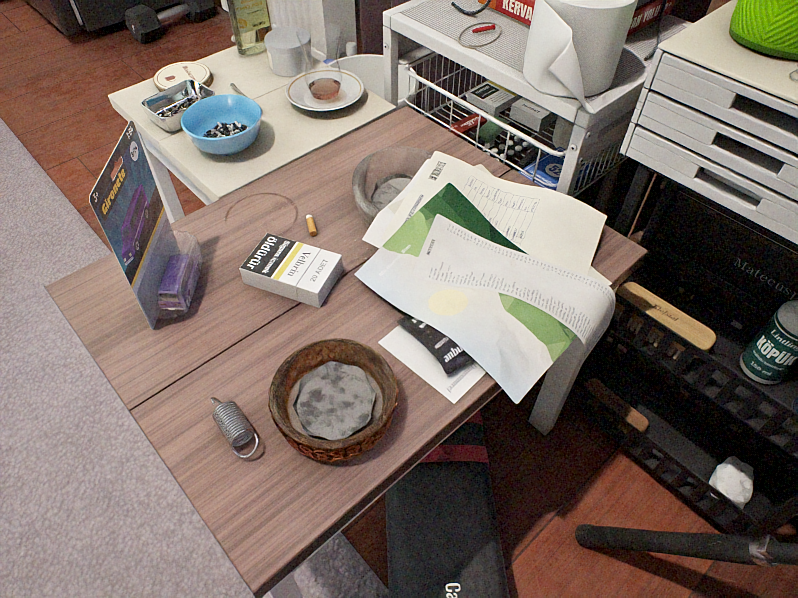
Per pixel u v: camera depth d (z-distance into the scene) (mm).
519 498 872
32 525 845
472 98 925
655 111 537
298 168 720
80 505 864
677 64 499
